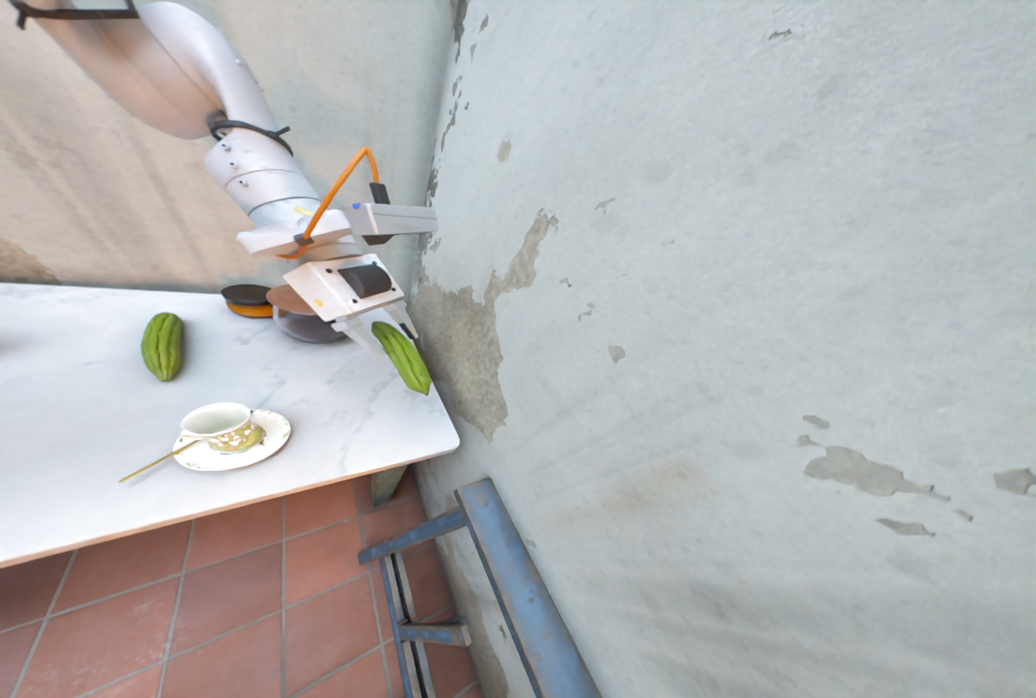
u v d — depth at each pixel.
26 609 0.576
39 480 0.267
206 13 0.303
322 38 0.344
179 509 0.283
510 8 0.279
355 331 0.295
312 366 0.479
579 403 0.275
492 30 0.307
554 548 0.345
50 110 0.321
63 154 0.351
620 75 0.197
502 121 0.315
